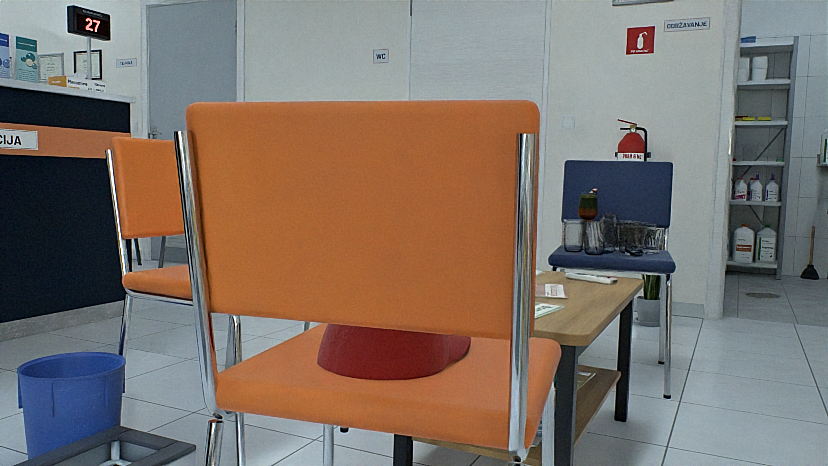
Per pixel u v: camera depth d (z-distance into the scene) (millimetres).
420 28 4437
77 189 3160
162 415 2092
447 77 4378
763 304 4302
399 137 751
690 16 3734
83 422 1598
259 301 849
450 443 1529
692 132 3769
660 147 3846
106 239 3322
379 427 827
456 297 772
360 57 4644
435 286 776
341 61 4711
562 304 1660
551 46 4075
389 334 912
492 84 4250
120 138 1776
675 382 2574
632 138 3760
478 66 4282
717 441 1996
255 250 835
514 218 718
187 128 829
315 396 852
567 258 2460
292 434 1968
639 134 3786
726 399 2387
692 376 2660
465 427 793
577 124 4039
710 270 3763
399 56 4516
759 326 3631
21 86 2855
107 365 1783
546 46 4084
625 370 2121
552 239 4151
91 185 3227
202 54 5245
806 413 2261
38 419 1579
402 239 776
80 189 3175
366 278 799
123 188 1773
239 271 848
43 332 3092
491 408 803
